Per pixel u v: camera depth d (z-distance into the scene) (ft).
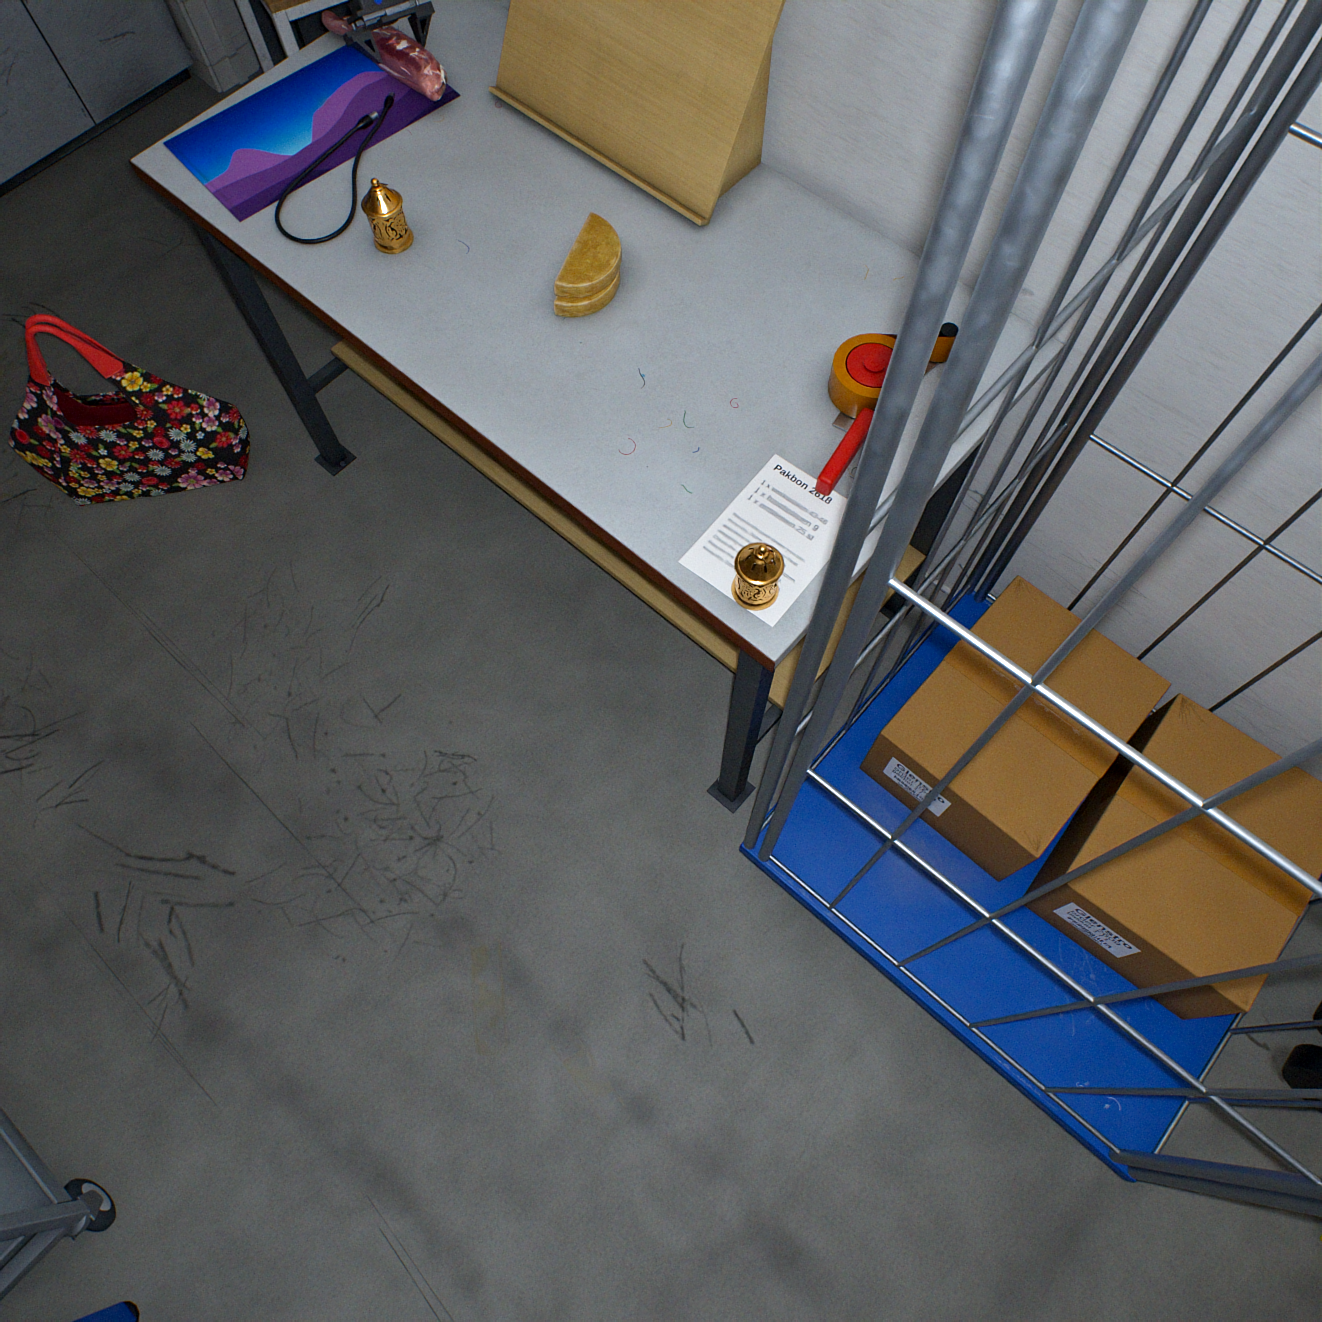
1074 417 4.603
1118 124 3.665
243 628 6.824
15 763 6.436
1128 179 3.788
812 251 4.702
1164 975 4.952
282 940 5.968
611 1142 5.511
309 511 7.207
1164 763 5.142
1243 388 4.085
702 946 5.939
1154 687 5.316
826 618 2.828
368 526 7.152
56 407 6.419
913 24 3.941
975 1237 5.313
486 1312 5.188
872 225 4.841
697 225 4.775
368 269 4.673
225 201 4.848
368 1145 5.512
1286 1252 5.276
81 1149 5.513
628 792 6.331
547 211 4.819
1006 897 5.513
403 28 5.382
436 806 6.301
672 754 6.433
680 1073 5.653
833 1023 5.757
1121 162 2.225
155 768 6.416
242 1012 5.802
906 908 5.492
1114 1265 5.256
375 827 6.248
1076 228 4.089
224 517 7.191
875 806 5.729
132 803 6.322
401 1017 5.785
